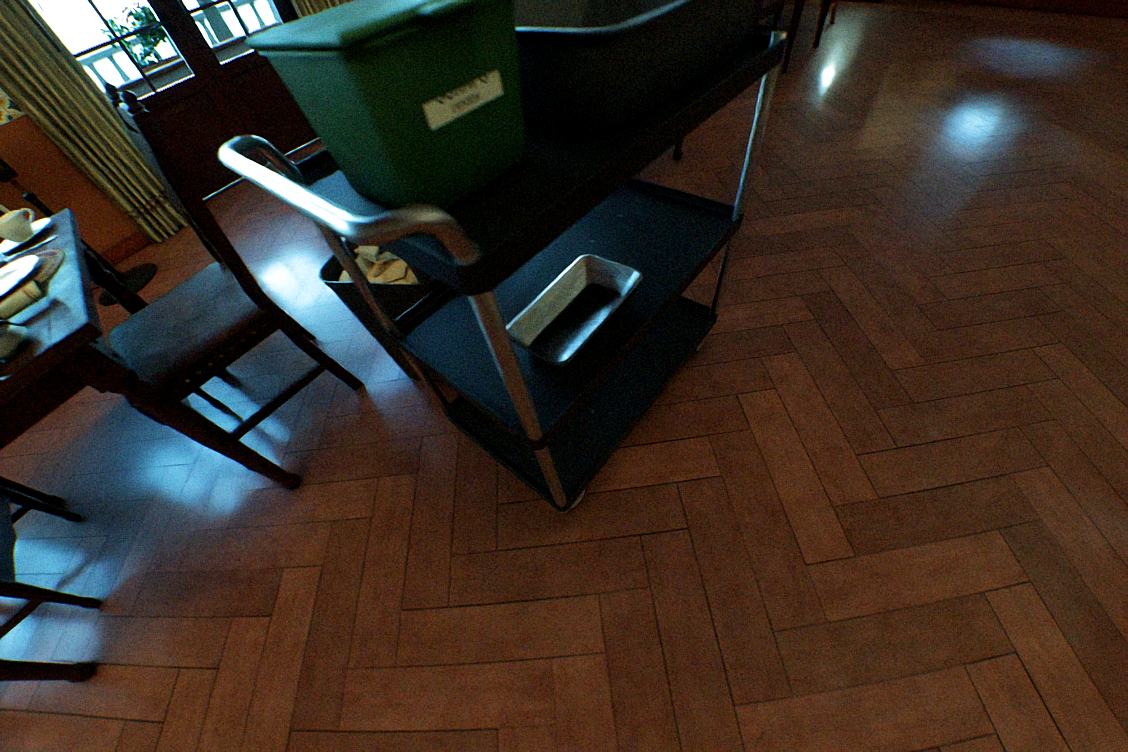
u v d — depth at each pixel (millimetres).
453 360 772
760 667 787
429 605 950
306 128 3095
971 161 1809
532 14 676
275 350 1612
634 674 813
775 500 995
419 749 770
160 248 2411
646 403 1028
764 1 2427
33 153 1874
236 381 1531
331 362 1284
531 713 791
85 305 656
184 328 1043
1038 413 1016
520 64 506
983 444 992
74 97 1859
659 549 964
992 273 1352
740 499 1009
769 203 1779
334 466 1231
